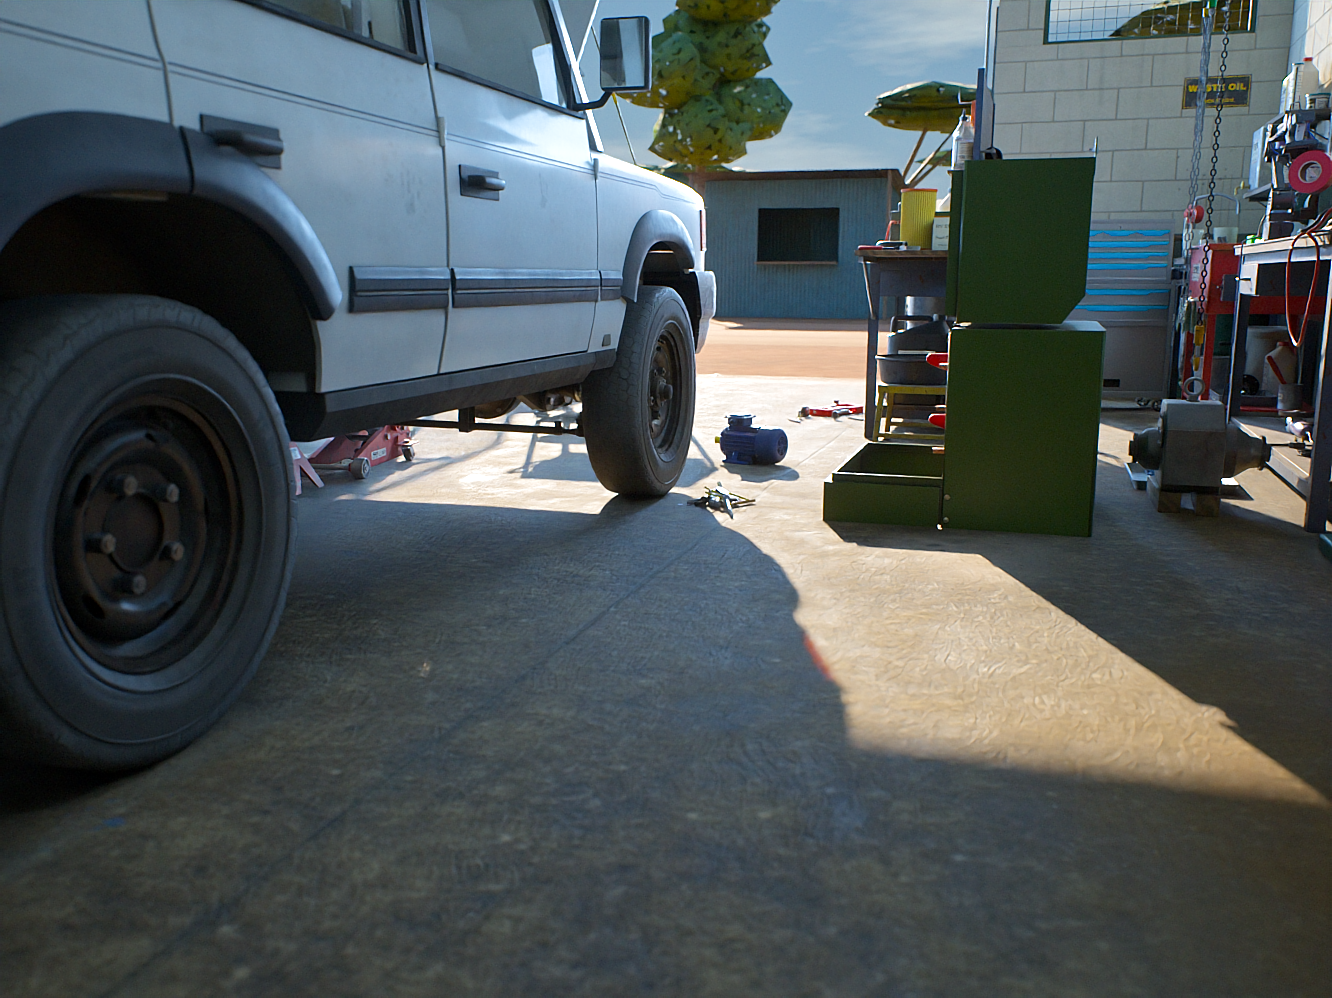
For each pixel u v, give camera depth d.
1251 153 8.098
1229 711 2.229
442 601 2.937
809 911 1.517
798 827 1.746
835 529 3.796
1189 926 1.494
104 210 2.099
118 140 1.716
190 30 1.902
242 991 1.347
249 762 1.970
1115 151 8.331
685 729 2.118
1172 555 3.470
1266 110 8.033
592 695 2.286
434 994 1.341
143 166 1.755
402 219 2.501
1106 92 8.284
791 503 4.225
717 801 1.830
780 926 1.482
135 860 1.645
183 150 1.842
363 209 2.358
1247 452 4.095
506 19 4.176
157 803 1.819
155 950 1.429
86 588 1.824
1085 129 8.359
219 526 2.129
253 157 2.024
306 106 2.173
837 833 1.728
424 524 3.838
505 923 1.486
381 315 2.458
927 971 1.390
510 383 3.153
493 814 1.783
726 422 6.547
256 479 2.144
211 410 2.032
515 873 1.608
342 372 2.366
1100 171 8.376
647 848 1.679
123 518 1.926
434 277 2.625
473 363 2.916
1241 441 4.092
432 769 1.943
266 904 1.530
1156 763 1.988
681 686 2.339
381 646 2.581
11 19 1.570
